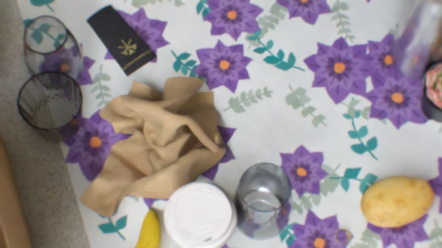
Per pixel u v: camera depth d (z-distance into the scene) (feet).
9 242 3.514
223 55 4.670
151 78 4.625
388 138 4.522
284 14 4.748
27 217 4.384
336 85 4.617
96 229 4.362
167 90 4.448
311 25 4.727
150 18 4.737
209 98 4.586
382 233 4.355
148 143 4.310
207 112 4.478
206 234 3.946
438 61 4.422
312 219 4.383
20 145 4.506
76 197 4.415
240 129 4.535
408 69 4.543
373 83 4.621
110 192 4.339
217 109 4.570
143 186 4.182
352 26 4.727
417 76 4.575
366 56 4.671
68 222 4.376
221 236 3.938
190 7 4.761
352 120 4.554
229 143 4.510
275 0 4.775
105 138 4.516
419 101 4.588
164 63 4.653
